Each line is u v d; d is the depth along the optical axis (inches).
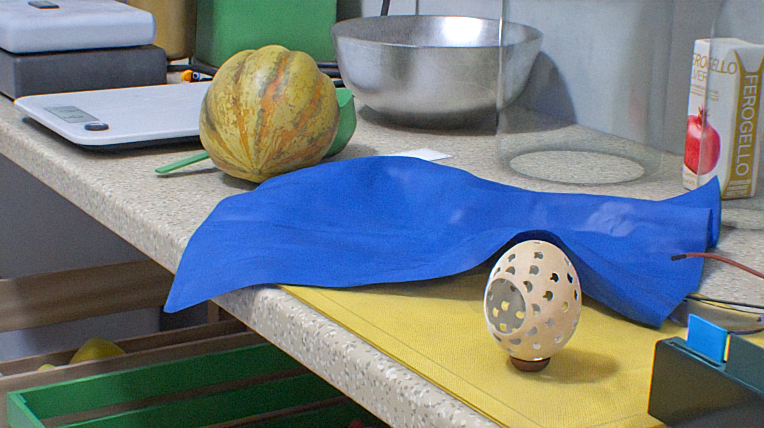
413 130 44.78
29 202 66.96
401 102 43.58
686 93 41.96
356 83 44.34
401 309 28.11
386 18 48.54
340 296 28.79
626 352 26.19
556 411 23.47
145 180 37.89
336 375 26.98
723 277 31.02
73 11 48.04
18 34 46.01
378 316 27.70
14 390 50.62
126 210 35.72
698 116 37.30
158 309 72.49
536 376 24.91
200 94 45.99
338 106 37.70
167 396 54.07
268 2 54.08
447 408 23.89
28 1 50.18
